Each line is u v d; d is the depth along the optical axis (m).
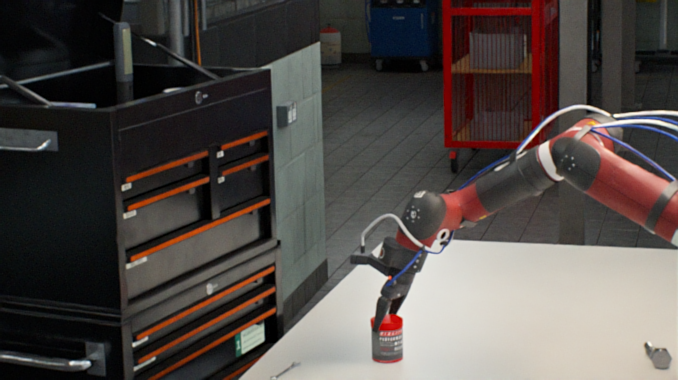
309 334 3.605
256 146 3.591
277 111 6.089
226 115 3.412
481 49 9.231
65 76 3.578
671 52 13.977
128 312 3.099
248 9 5.777
